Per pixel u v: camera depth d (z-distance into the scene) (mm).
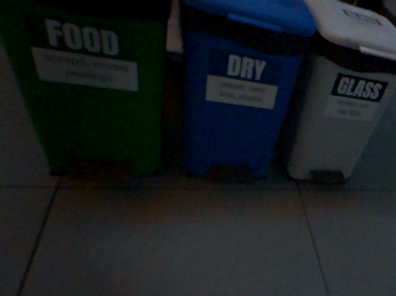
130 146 769
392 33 861
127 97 687
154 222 773
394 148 1424
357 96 881
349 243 945
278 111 834
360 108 914
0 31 551
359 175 1194
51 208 710
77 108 668
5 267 601
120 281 656
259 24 642
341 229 973
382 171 1266
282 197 978
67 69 612
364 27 806
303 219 946
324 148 980
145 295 654
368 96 893
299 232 907
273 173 1038
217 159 879
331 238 934
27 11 534
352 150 1027
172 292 677
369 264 916
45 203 711
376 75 854
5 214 666
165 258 721
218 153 866
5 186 707
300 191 1025
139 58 642
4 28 544
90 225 713
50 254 645
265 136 875
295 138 956
